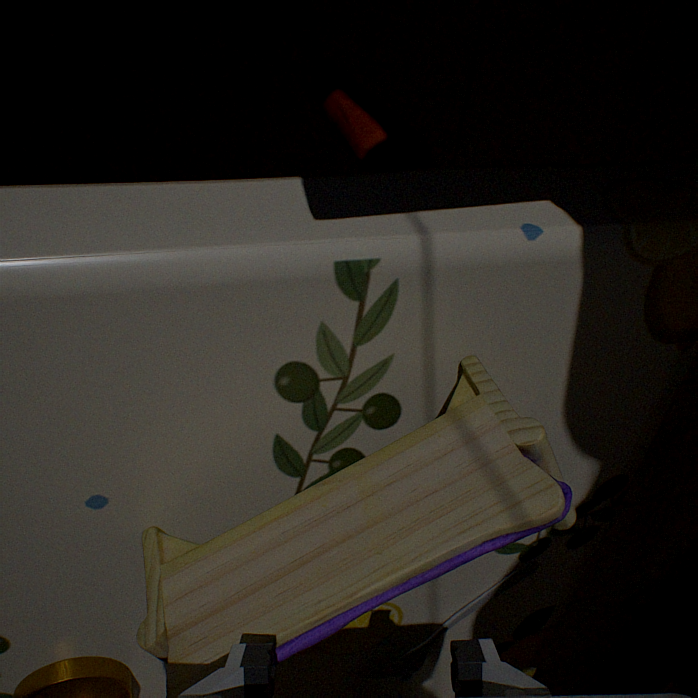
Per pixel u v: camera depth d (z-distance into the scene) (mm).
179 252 264
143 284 268
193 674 284
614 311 361
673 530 2249
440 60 1040
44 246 255
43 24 460
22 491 313
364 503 310
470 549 281
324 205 305
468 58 1052
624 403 414
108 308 270
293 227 287
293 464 358
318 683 514
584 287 343
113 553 357
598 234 324
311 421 342
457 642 238
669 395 424
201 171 1032
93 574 362
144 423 310
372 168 592
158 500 343
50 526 332
